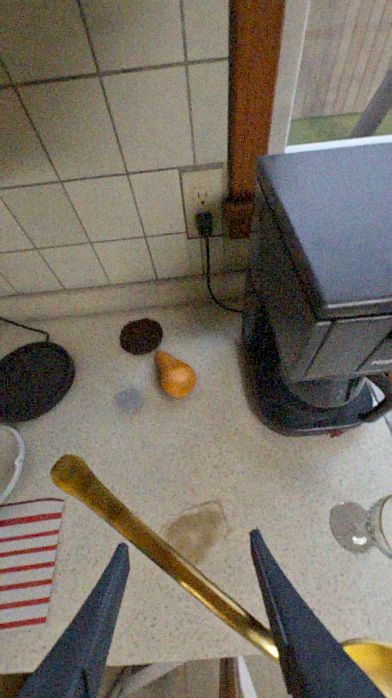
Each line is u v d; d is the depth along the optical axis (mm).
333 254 193
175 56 302
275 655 87
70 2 265
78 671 69
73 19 274
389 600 330
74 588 358
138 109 339
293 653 69
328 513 385
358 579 343
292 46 335
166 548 109
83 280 569
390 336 209
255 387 459
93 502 132
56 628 338
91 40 288
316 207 228
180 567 103
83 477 145
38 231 468
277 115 393
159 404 498
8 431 438
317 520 381
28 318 635
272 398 444
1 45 285
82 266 538
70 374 528
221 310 616
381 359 233
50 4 265
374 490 396
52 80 312
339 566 351
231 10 280
